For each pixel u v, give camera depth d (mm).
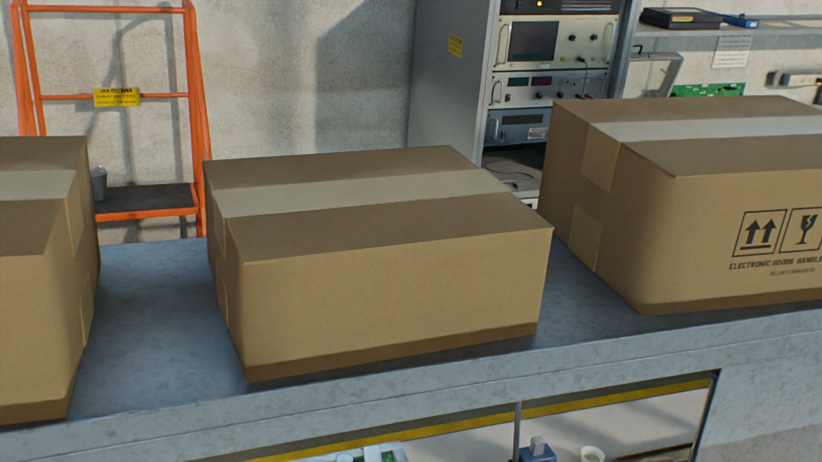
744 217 583
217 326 550
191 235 3327
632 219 603
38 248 413
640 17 3536
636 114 690
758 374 605
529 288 546
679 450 1539
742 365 594
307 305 483
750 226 587
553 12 2685
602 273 652
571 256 689
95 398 471
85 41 2865
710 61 3836
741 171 567
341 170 602
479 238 510
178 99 3063
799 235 606
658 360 555
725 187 567
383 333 514
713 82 3898
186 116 3101
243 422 459
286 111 3227
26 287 413
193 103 2988
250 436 464
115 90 2873
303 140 3307
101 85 2948
